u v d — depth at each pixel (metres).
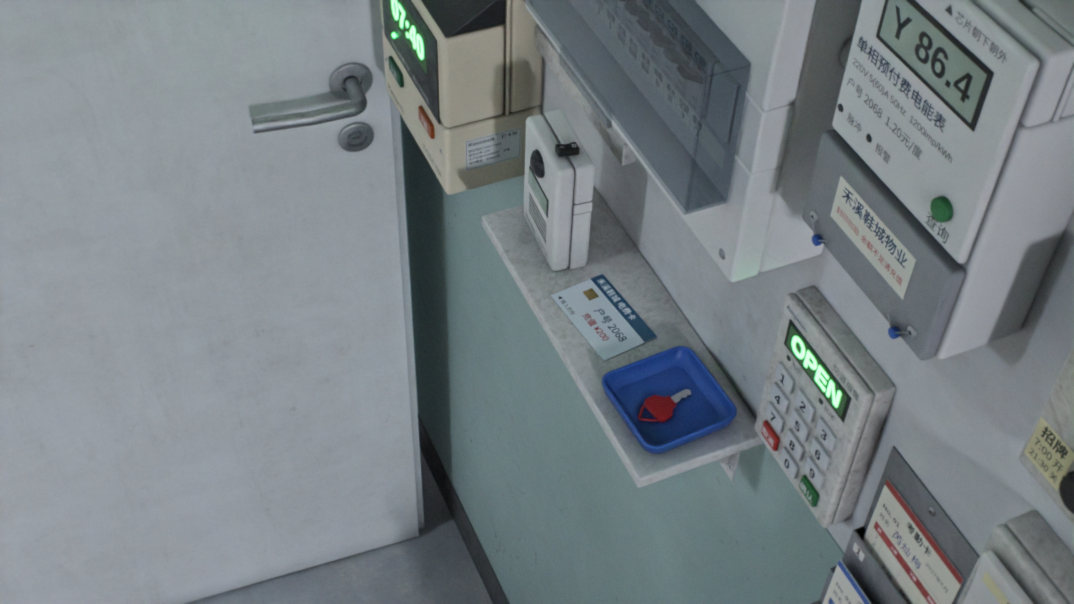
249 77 1.504
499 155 1.336
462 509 2.221
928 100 0.637
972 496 0.810
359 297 1.818
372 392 1.969
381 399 1.988
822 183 0.741
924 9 0.620
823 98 0.781
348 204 1.692
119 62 1.432
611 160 1.195
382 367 1.938
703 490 1.208
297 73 1.523
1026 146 0.597
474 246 1.698
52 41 1.387
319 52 1.514
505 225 1.207
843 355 0.871
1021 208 0.632
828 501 0.935
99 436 1.829
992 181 0.613
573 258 1.161
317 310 1.807
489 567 2.151
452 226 1.772
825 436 0.904
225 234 1.654
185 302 1.711
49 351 1.688
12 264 1.571
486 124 1.301
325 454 2.034
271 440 1.965
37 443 1.796
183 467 1.938
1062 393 0.644
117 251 1.613
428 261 1.956
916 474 0.862
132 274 1.647
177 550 2.071
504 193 1.516
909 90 0.648
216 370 1.819
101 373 1.747
